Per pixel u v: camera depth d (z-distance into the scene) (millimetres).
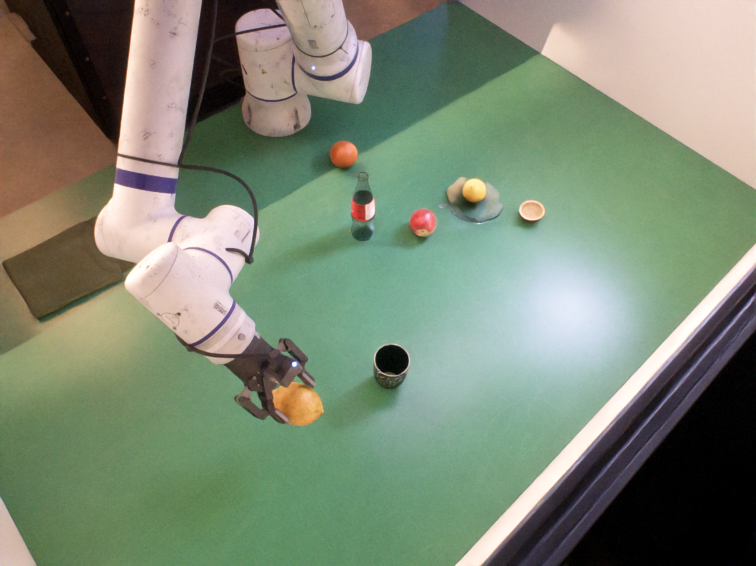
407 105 1704
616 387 1233
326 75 1336
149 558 999
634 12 1576
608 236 1467
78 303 1270
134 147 903
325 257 1379
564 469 679
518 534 288
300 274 1347
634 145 1664
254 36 1381
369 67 1498
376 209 1472
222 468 1091
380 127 1644
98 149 2489
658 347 1295
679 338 881
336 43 1241
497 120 1690
